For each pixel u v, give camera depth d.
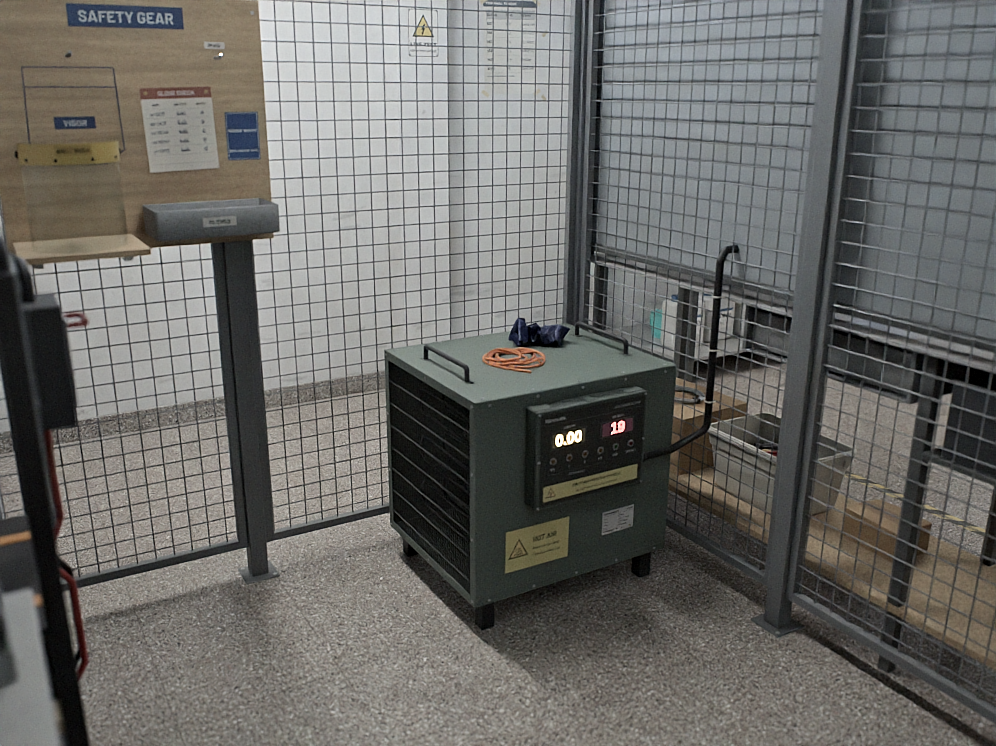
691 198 2.531
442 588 2.599
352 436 3.734
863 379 2.174
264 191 2.360
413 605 2.512
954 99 1.821
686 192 2.545
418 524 2.595
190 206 2.268
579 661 2.269
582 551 2.483
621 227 2.821
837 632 2.393
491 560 2.324
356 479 3.323
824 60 2.004
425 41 3.838
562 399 2.305
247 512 2.577
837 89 1.986
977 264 1.832
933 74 1.852
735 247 2.396
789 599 2.361
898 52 1.913
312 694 2.136
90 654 2.277
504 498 2.292
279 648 2.312
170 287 3.708
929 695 2.139
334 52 3.802
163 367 3.778
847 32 1.954
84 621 2.419
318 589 2.589
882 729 2.024
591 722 2.048
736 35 2.297
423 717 2.061
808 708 2.095
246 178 2.328
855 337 2.380
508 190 4.418
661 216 2.651
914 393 1.957
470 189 4.308
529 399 2.249
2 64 1.984
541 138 4.437
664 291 5.118
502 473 2.268
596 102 2.835
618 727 2.032
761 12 2.216
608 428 2.338
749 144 2.316
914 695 2.139
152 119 2.173
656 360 2.519
